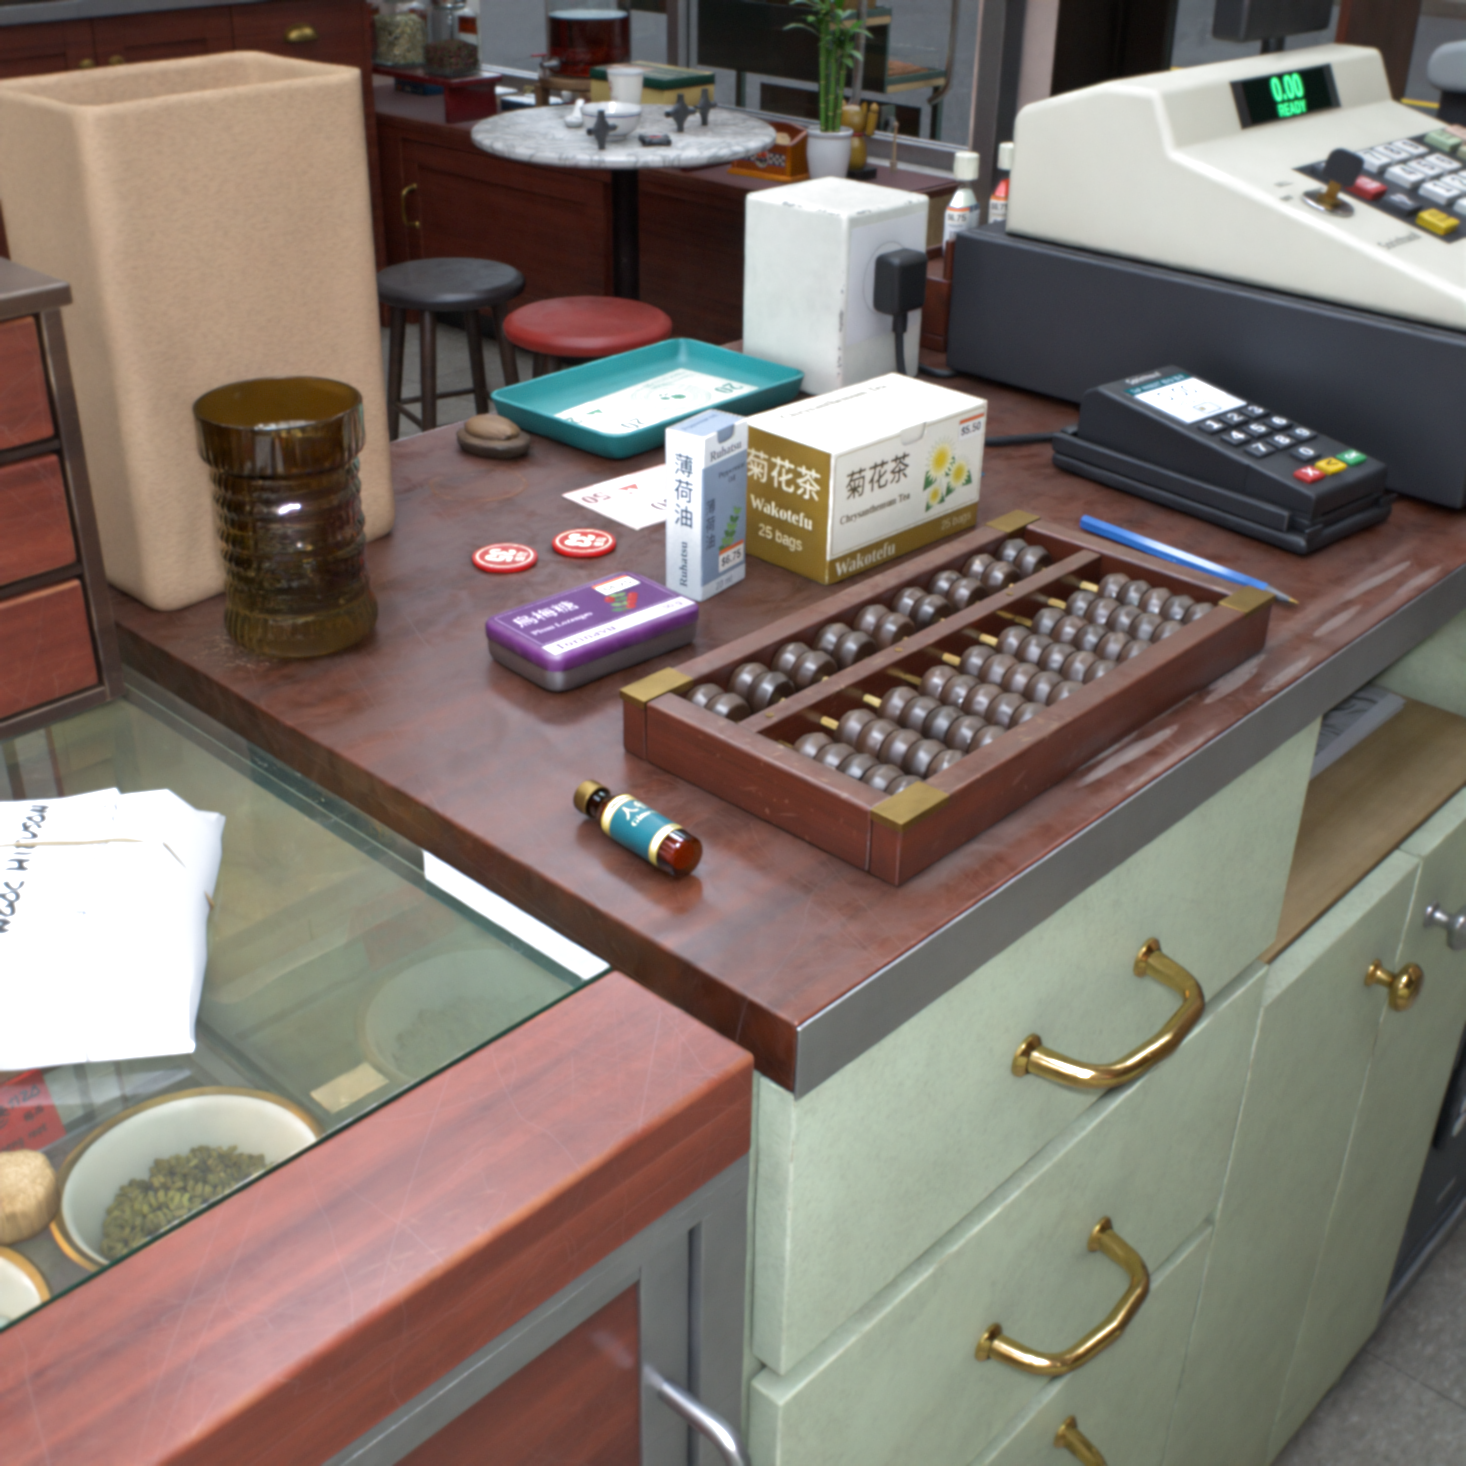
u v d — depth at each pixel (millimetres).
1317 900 1072
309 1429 475
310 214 858
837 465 888
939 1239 777
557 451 1095
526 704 797
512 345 3465
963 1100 722
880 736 725
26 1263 704
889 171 3913
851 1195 676
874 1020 632
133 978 571
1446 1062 1389
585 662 805
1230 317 1077
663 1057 579
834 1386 728
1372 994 1145
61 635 754
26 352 697
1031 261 1163
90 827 630
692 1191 582
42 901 589
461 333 4648
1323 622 891
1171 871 804
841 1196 670
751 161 3829
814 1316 690
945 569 878
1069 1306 913
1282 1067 1049
